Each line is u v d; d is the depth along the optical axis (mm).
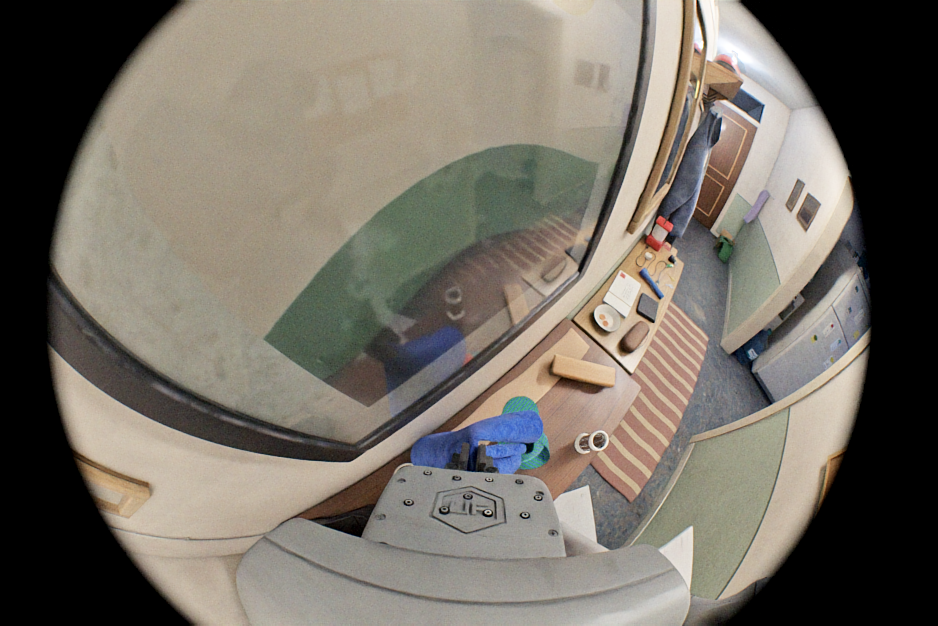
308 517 348
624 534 758
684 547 194
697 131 500
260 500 192
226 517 153
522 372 551
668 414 1146
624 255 852
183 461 72
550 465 420
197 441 81
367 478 421
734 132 1077
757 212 1222
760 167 966
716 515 322
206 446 89
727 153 1397
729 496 333
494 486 115
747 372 1111
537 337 542
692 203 730
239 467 128
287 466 184
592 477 1036
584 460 415
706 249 2101
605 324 726
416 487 110
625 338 666
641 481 936
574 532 700
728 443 598
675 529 493
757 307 921
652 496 858
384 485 414
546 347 583
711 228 2321
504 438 251
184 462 73
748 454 388
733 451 516
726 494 361
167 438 57
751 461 338
